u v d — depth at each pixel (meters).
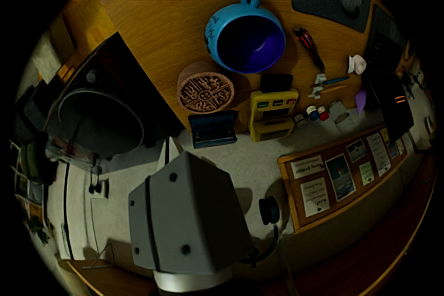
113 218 0.422
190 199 0.073
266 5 0.121
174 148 0.141
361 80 0.255
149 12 0.104
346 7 0.069
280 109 0.314
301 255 0.276
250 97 0.297
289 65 0.233
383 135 0.327
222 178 0.117
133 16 0.099
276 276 0.262
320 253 0.260
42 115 0.322
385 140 0.316
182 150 0.148
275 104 0.292
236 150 0.454
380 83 0.180
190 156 0.094
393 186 0.239
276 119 0.338
